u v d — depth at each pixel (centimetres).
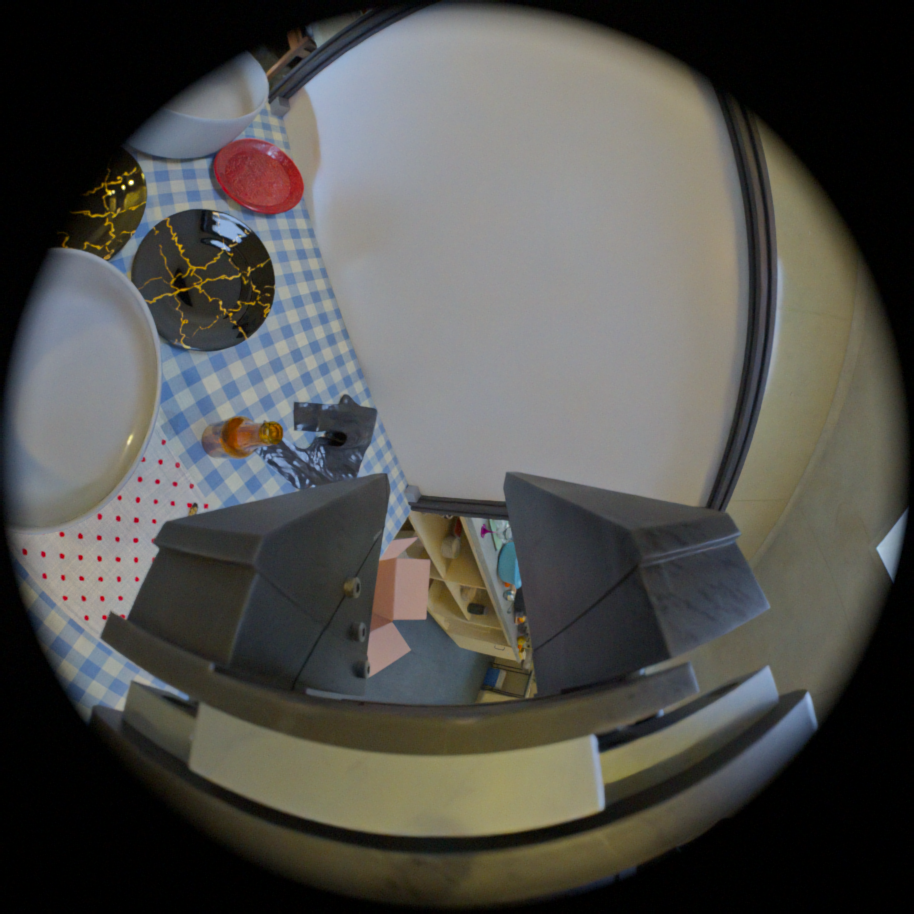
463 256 44.3
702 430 44.7
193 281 27.9
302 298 49.7
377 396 71.9
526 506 9.1
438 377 62.1
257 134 26.4
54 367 10.6
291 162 34.7
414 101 25.6
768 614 103.8
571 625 5.2
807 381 68.1
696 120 13.2
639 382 45.8
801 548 86.6
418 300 52.6
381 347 62.5
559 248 37.8
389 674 195.8
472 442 69.5
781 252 47.3
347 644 6.0
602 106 18.6
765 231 17.9
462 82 21.5
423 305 52.9
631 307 38.9
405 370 64.1
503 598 175.6
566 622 5.4
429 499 86.7
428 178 36.2
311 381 54.6
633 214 29.3
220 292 32.9
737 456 40.2
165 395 27.8
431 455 77.3
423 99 25.1
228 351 37.0
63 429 12.7
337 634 5.4
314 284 51.9
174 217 19.9
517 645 238.1
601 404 51.6
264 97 16.7
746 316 29.2
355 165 36.7
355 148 34.0
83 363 14.4
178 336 26.9
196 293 29.0
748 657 108.7
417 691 232.7
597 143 23.7
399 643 132.4
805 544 83.5
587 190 29.8
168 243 21.5
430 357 59.8
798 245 40.0
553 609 6.2
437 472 80.4
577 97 18.9
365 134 31.7
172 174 16.9
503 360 54.3
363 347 64.2
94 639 13.0
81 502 14.5
